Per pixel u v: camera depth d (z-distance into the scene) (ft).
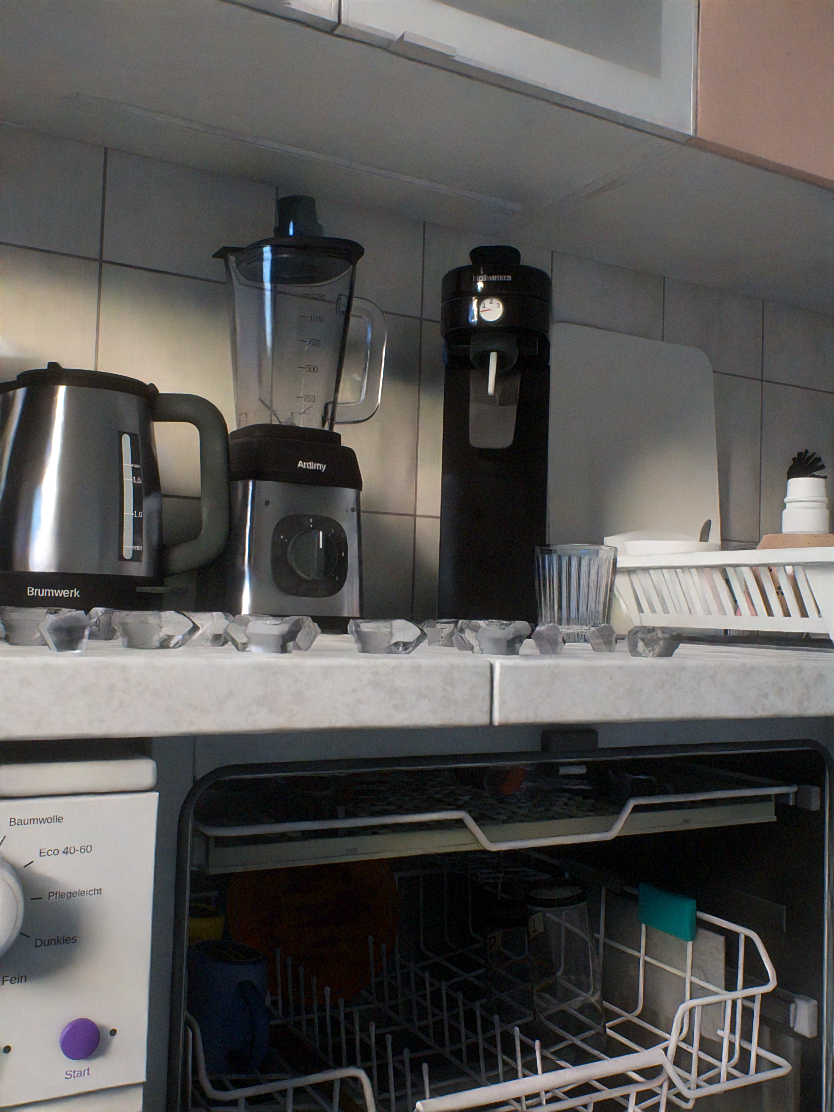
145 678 1.765
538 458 4.091
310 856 2.332
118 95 3.417
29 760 1.761
